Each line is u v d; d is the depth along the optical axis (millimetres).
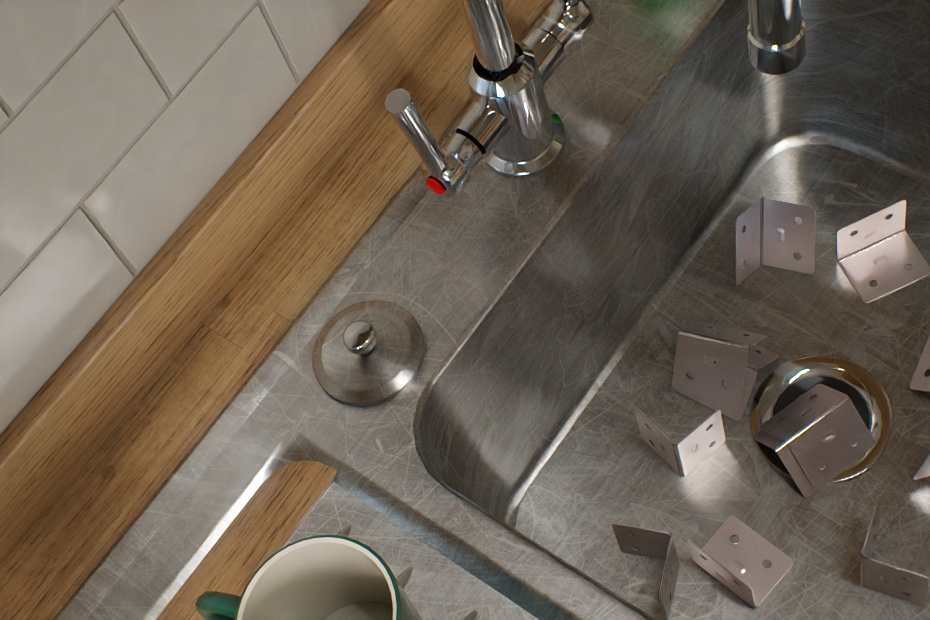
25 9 764
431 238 964
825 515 1011
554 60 942
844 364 1056
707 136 1071
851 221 1108
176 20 852
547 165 967
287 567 799
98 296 902
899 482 1012
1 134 788
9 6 756
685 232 1107
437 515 876
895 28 1017
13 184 809
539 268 962
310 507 898
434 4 1021
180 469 921
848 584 987
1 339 854
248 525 900
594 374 1085
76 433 921
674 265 1114
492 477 1026
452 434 958
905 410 1034
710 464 1043
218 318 971
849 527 1004
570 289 1006
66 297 880
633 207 1028
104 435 943
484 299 936
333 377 924
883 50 1040
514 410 1014
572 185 962
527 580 848
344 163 1008
